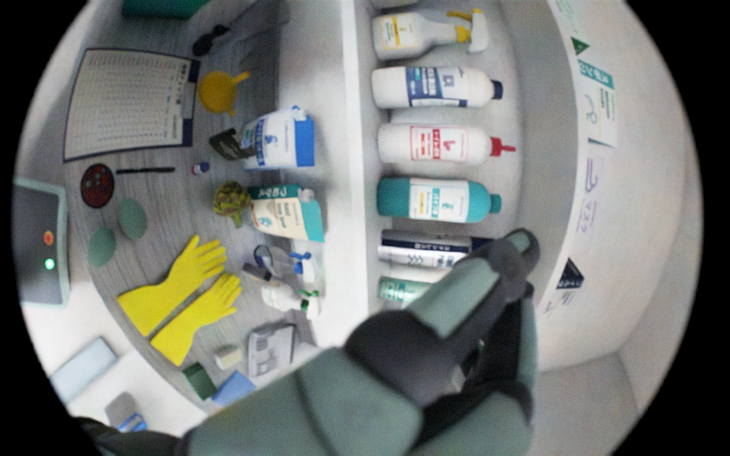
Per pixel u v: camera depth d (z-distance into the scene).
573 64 0.092
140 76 0.151
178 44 0.197
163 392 0.342
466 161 0.280
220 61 0.324
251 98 0.460
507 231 0.378
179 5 0.113
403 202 0.305
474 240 0.314
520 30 0.170
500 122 0.314
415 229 0.461
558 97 0.150
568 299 0.224
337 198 0.509
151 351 0.206
